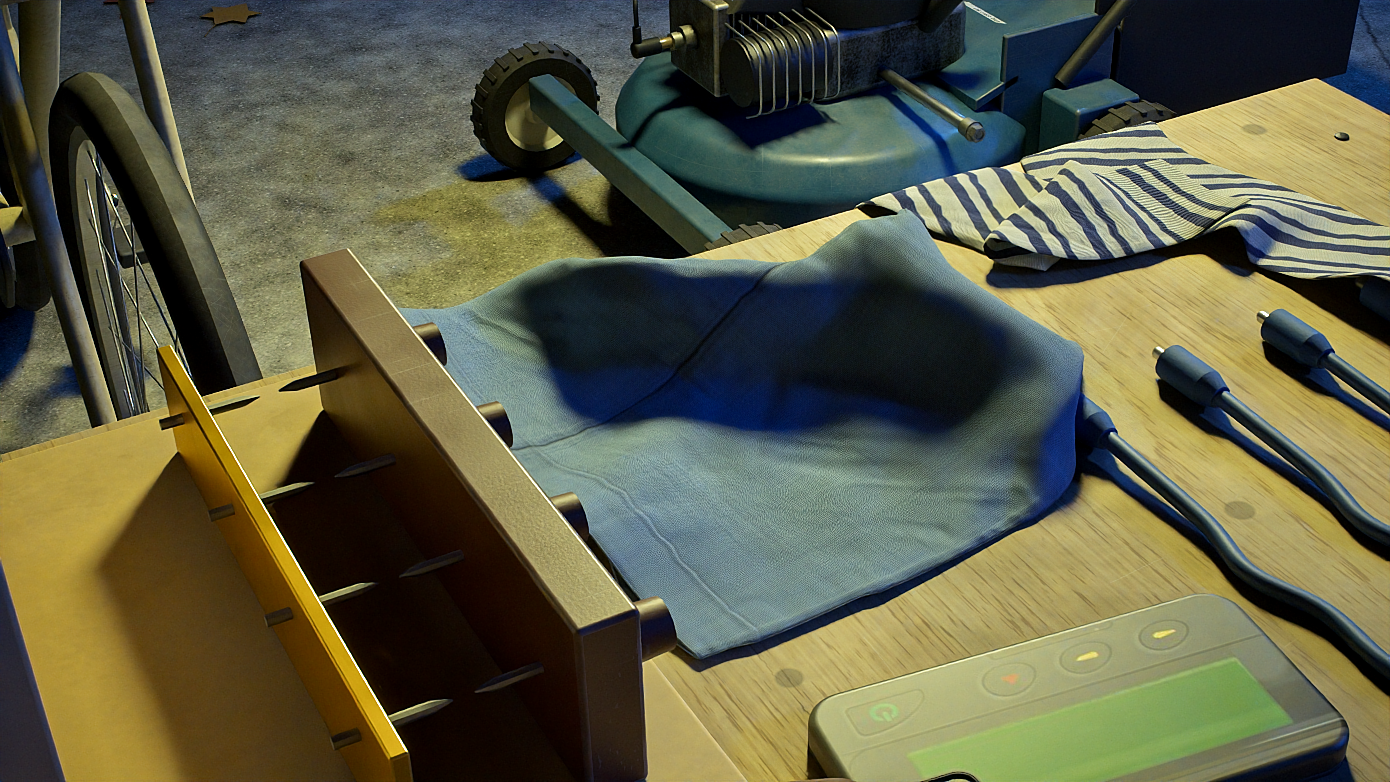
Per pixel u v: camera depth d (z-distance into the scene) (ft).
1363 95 9.273
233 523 2.061
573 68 8.567
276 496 2.046
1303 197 2.888
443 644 1.998
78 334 4.771
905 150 7.505
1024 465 2.285
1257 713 1.918
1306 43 8.549
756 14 7.500
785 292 2.452
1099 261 2.756
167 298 3.983
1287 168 2.985
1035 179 2.944
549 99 8.296
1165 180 2.929
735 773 1.833
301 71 9.781
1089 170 2.970
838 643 2.080
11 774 1.466
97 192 5.286
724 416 2.419
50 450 2.309
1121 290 2.687
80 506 2.213
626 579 2.129
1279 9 8.358
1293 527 2.230
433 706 1.766
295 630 1.897
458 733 1.887
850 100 7.770
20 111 4.630
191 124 9.289
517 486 1.868
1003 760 1.873
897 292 2.424
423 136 9.113
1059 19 7.912
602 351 2.504
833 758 1.883
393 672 1.964
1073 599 2.132
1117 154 3.016
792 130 7.607
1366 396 2.422
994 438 2.312
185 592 2.079
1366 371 2.501
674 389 2.464
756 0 7.458
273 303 7.847
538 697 1.855
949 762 1.872
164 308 7.835
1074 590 2.145
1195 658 1.989
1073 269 2.738
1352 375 2.438
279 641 2.008
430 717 1.907
